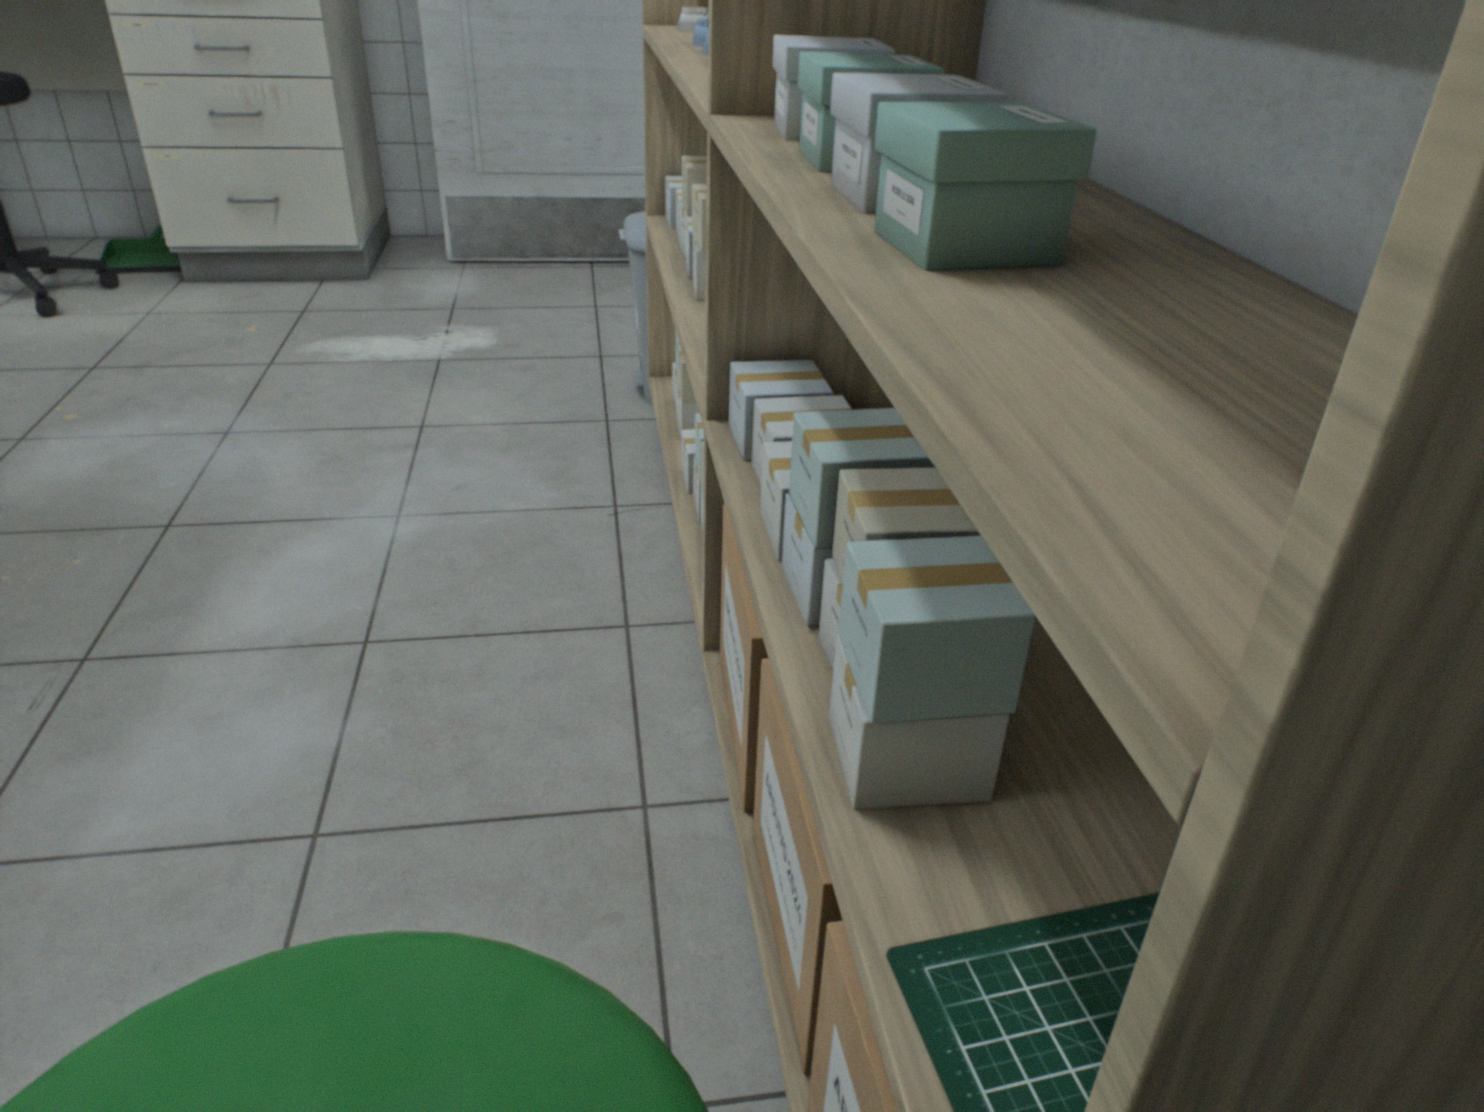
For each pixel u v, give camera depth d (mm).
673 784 1375
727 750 1258
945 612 641
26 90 2692
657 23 1913
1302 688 221
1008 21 1011
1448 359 184
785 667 844
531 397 2446
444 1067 438
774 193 778
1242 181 671
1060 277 616
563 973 482
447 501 2005
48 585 1717
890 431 866
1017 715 802
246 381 2468
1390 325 188
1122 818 713
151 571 1763
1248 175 665
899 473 800
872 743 681
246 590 1725
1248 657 234
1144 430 431
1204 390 471
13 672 1524
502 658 1593
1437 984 290
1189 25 719
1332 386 481
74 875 1214
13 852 1240
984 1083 544
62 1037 1042
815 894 814
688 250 1711
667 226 2020
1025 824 705
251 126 2842
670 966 1137
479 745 1426
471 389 2474
